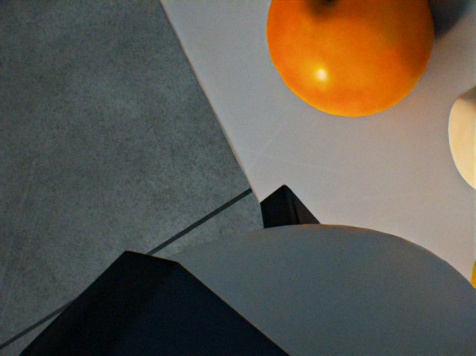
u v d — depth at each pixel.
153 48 1.528
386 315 0.081
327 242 0.094
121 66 1.557
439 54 0.428
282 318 0.081
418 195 0.432
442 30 0.427
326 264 0.089
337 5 0.382
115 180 1.562
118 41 1.560
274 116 0.466
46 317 1.632
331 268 0.089
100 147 1.576
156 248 1.525
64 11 1.612
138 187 1.541
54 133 1.621
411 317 0.082
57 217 1.619
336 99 0.395
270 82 0.467
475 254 0.420
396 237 0.100
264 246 0.095
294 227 0.100
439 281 0.091
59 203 1.616
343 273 0.088
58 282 1.619
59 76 1.616
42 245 1.635
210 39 0.482
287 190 0.129
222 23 0.479
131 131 1.547
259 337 0.057
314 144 0.456
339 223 0.450
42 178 1.634
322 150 0.454
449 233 0.426
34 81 1.642
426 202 0.431
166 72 1.516
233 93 0.476
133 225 1.546
